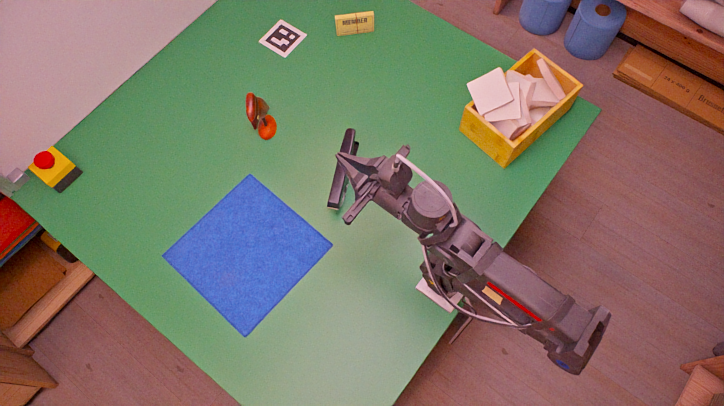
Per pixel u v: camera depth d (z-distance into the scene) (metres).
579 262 1.895
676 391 1.718
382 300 1.078
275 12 1.384
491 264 0.820
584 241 1.925
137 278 1.109
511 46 2.279
